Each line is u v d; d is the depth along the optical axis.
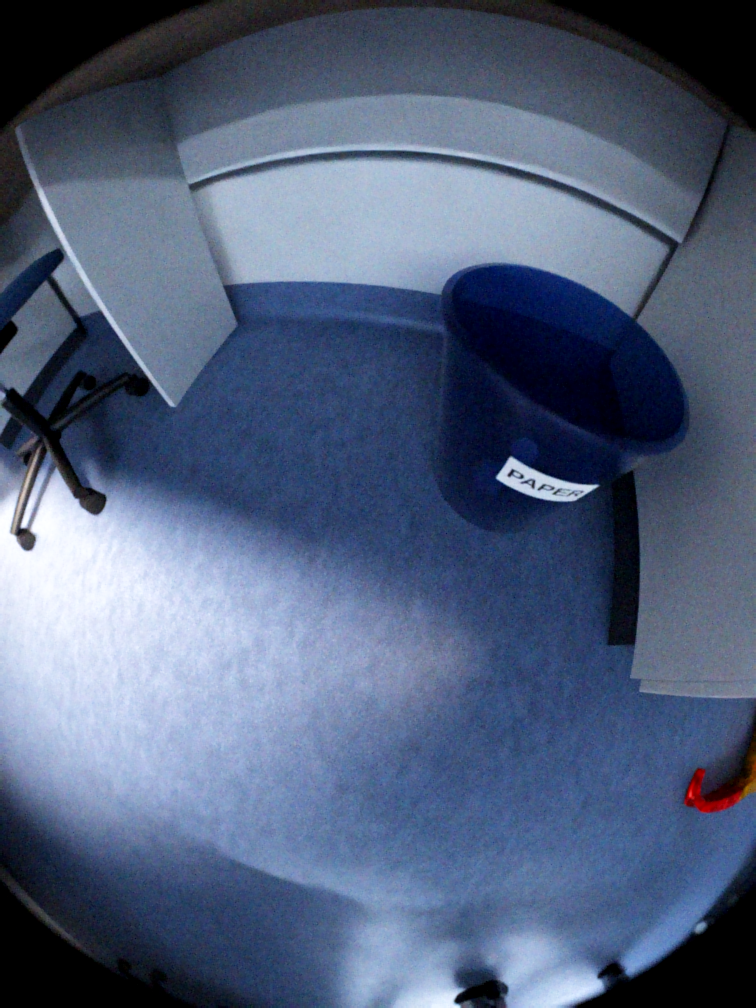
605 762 0.305
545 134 0.164
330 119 0.209
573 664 0.382
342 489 0.499
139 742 0.324
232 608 0.426
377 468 0.513
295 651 0.404
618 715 0.337
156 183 0.244
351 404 0.567
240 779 0.319
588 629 0.401
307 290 0.623
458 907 0.200
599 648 0.388
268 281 0.612
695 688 0.178
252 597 0.433
